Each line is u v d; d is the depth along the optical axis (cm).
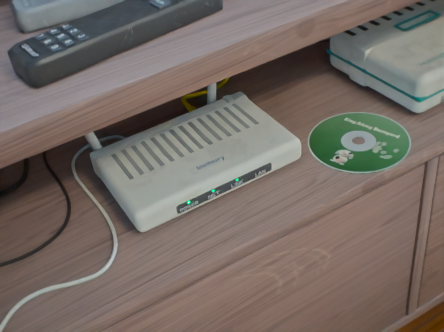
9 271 62.6
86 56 43.7
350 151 71.4
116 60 44.9
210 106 76.2
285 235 65.2
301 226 65.9
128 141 72.3
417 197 74.5
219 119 73.7
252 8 49.2
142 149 70.7
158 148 70.5
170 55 44.6
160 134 72.6
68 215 67.7
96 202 68.9
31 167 76.0
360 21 50.4
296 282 70.5
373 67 77.5
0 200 71.6
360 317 82.5
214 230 63.9
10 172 75.6
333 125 75.7
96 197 70.1
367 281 78.6
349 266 74.6
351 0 48.9
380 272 79.1
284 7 48.7
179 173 66.6
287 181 68.7
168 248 62.7
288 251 66.6
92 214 68.0
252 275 65.5
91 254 63.2
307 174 69.3
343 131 74.5
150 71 43.1
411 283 85.1
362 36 80.6
